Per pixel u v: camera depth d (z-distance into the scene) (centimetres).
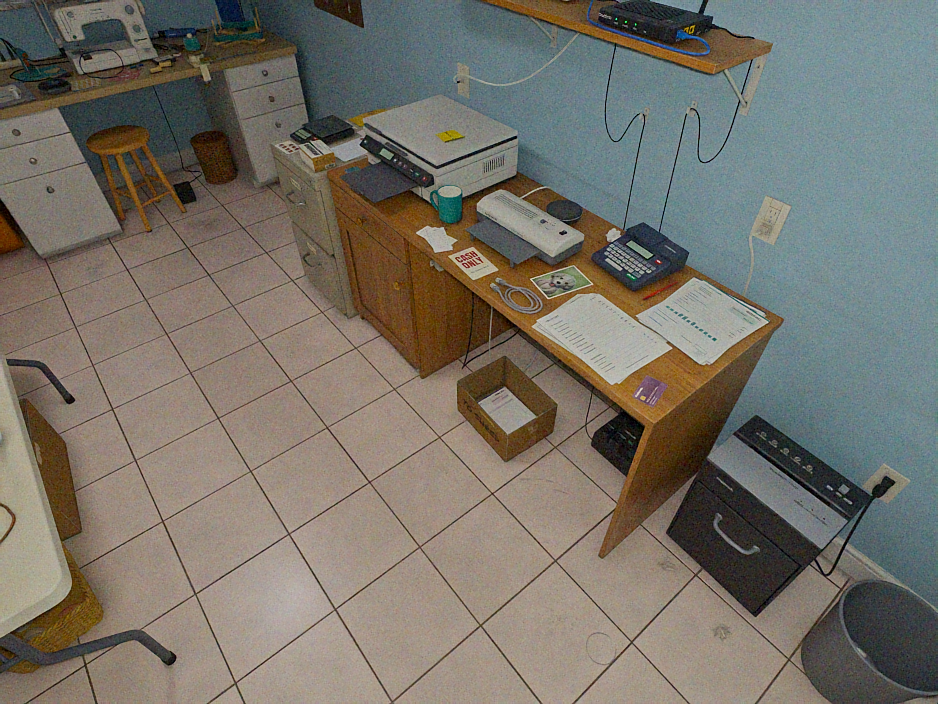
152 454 205.1
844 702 144.5
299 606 166.7
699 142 148.8
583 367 135.0
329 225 222.1
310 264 246.5
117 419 216.8
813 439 162.9
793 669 154.8
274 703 149.0
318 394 225.7
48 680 152.8
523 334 250.8
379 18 238.2
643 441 132.2
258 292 271.8
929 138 110.1
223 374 233.4
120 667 155.1
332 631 161.8
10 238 284.6
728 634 161.2
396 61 242.7
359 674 153.9
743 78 132.6
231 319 257.9
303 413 218.7
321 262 244.2
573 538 182.0
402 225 179.4
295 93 317.2
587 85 169.0
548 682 152.5
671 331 143.4
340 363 238.0
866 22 109.7
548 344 141.6
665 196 165.0
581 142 181.0
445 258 166.7
